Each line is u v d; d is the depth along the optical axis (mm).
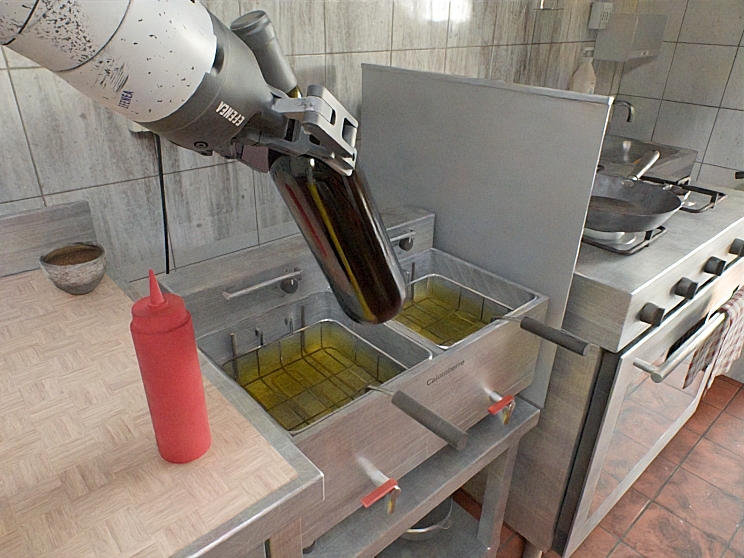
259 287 874
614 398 1043
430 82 1075
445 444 921
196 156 1063
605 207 1191
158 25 246
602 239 1137
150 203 1034
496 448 1016
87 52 233
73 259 856
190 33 262
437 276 1150
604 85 2064
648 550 1462
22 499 493
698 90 1946
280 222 1260
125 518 477
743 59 1821
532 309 959
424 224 1135
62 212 909
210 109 292
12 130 844
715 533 1513
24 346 707
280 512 506
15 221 867
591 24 1813
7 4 202
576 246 938
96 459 537
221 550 469
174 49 256
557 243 965
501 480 1174
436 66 1420
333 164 397
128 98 263
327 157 379
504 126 976
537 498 1255
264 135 349
